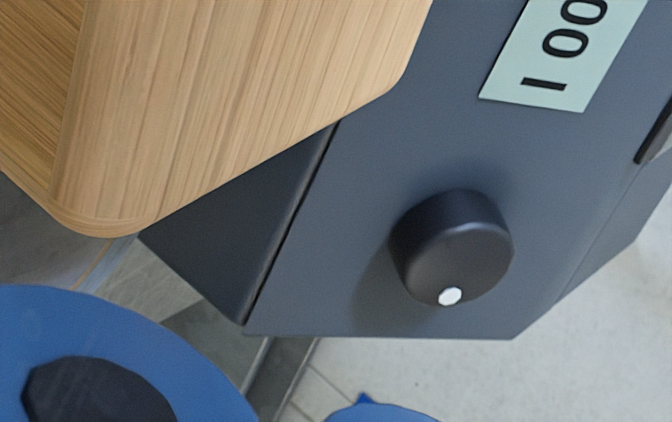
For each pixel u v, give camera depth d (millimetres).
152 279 537
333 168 414
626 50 432
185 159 266
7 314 80
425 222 435
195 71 247
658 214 889
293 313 453
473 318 496
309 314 456
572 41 418
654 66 443
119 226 266
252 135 284
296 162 415
